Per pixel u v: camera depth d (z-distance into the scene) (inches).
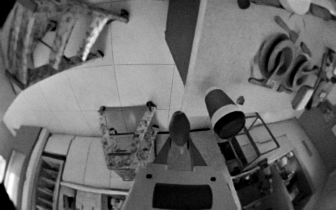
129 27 33.99
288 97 14.58
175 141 8.80
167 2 30.61
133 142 41.65
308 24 6.44
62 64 20.52
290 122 100.57
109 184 46.64
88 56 30.06
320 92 16.01
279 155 70.60
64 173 41.84
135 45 38.74
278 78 9.55
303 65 8.85
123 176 41.41
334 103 45.25
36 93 36.95
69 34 15.17
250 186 71.84
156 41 39.32
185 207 2.85
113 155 36.72
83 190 40.59
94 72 41.44
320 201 24.98
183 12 13.78
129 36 36.09
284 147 74.44
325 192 28.03
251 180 66.06
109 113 56.88
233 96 12.01
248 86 11.44
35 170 32.12
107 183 46.72
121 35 35.15
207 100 9.97
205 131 74.94
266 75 10.19
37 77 13.33
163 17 33.98
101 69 41.47
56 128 56.22
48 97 41.27
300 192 50.08
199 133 73.25
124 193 44.19
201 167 5.49
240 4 5.53
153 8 31.29
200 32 7.40
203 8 6.47
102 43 35.11
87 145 59.54
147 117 51.11
